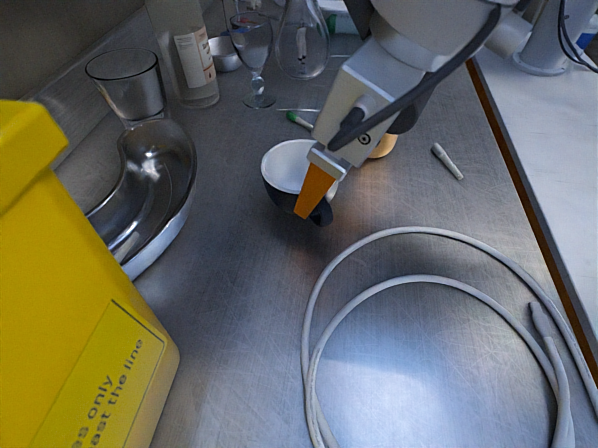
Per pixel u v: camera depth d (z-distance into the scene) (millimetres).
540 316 272
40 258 109
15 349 104
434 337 269
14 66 352
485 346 264
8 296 99
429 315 281
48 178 110
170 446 220
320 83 542
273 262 315
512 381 248
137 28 525
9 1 340
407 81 173
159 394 221
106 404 154
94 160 412
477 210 360
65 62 415
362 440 223
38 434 119
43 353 116
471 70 831
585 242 442
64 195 119
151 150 416
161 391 223
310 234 338
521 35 163
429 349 263
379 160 414
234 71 567
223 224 346
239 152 424
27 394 111
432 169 404
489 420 231
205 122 467
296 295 293
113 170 400
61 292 120
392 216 354
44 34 383
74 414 135
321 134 198
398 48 177
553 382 242
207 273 307
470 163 411
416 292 295
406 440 223
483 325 276
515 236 337
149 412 209
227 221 348
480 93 757
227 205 363
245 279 303
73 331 130
